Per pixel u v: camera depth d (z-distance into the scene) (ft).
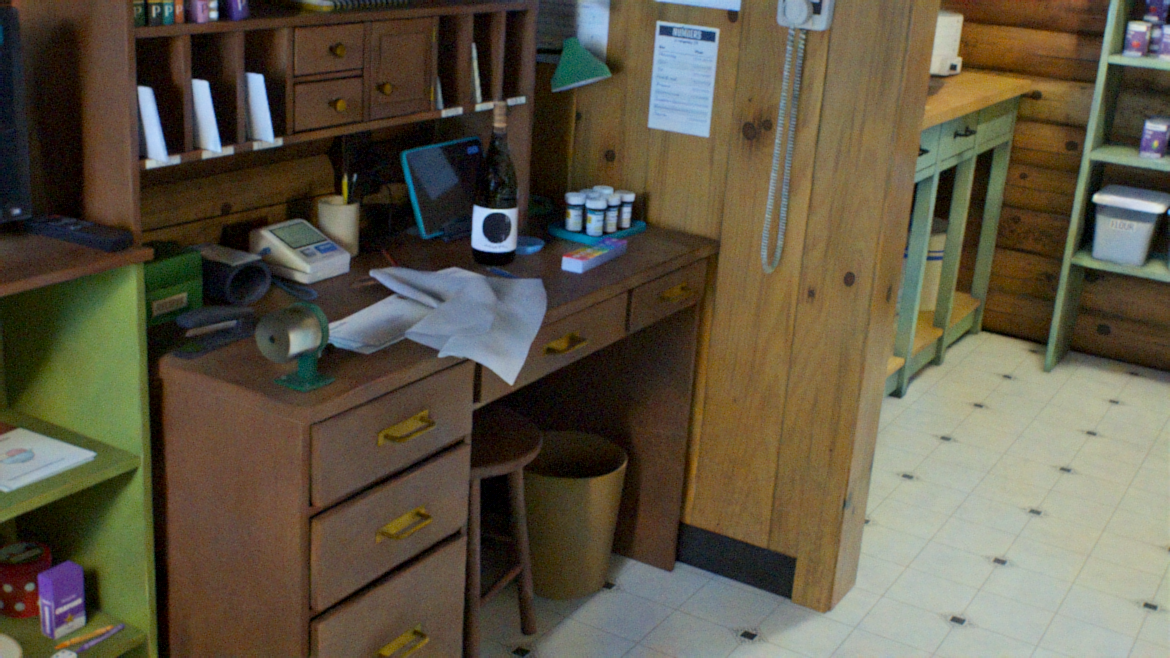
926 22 8.474
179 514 6.517
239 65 6.589
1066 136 15.100
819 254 8.931
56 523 6.751
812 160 8.804
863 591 9.844
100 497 6.518
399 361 6.486
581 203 8.904
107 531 6.553
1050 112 15.116
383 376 6.281
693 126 9.163
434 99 7.975
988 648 9.206
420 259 8.199
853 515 9.481
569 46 8.995
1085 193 14.293
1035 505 11.478
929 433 12.873
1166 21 14.287
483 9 8.179
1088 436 13.084
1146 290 15.035
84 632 6.530
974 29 15.351
